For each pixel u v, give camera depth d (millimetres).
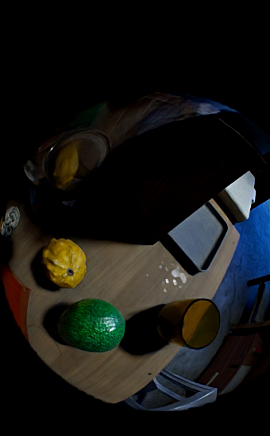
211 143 109
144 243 276
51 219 201
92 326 119
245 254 1945
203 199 161
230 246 409
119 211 269
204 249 341
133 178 204
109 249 241
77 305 135
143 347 210
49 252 144
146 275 258
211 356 1140
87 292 201
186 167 146
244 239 2069
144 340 216
